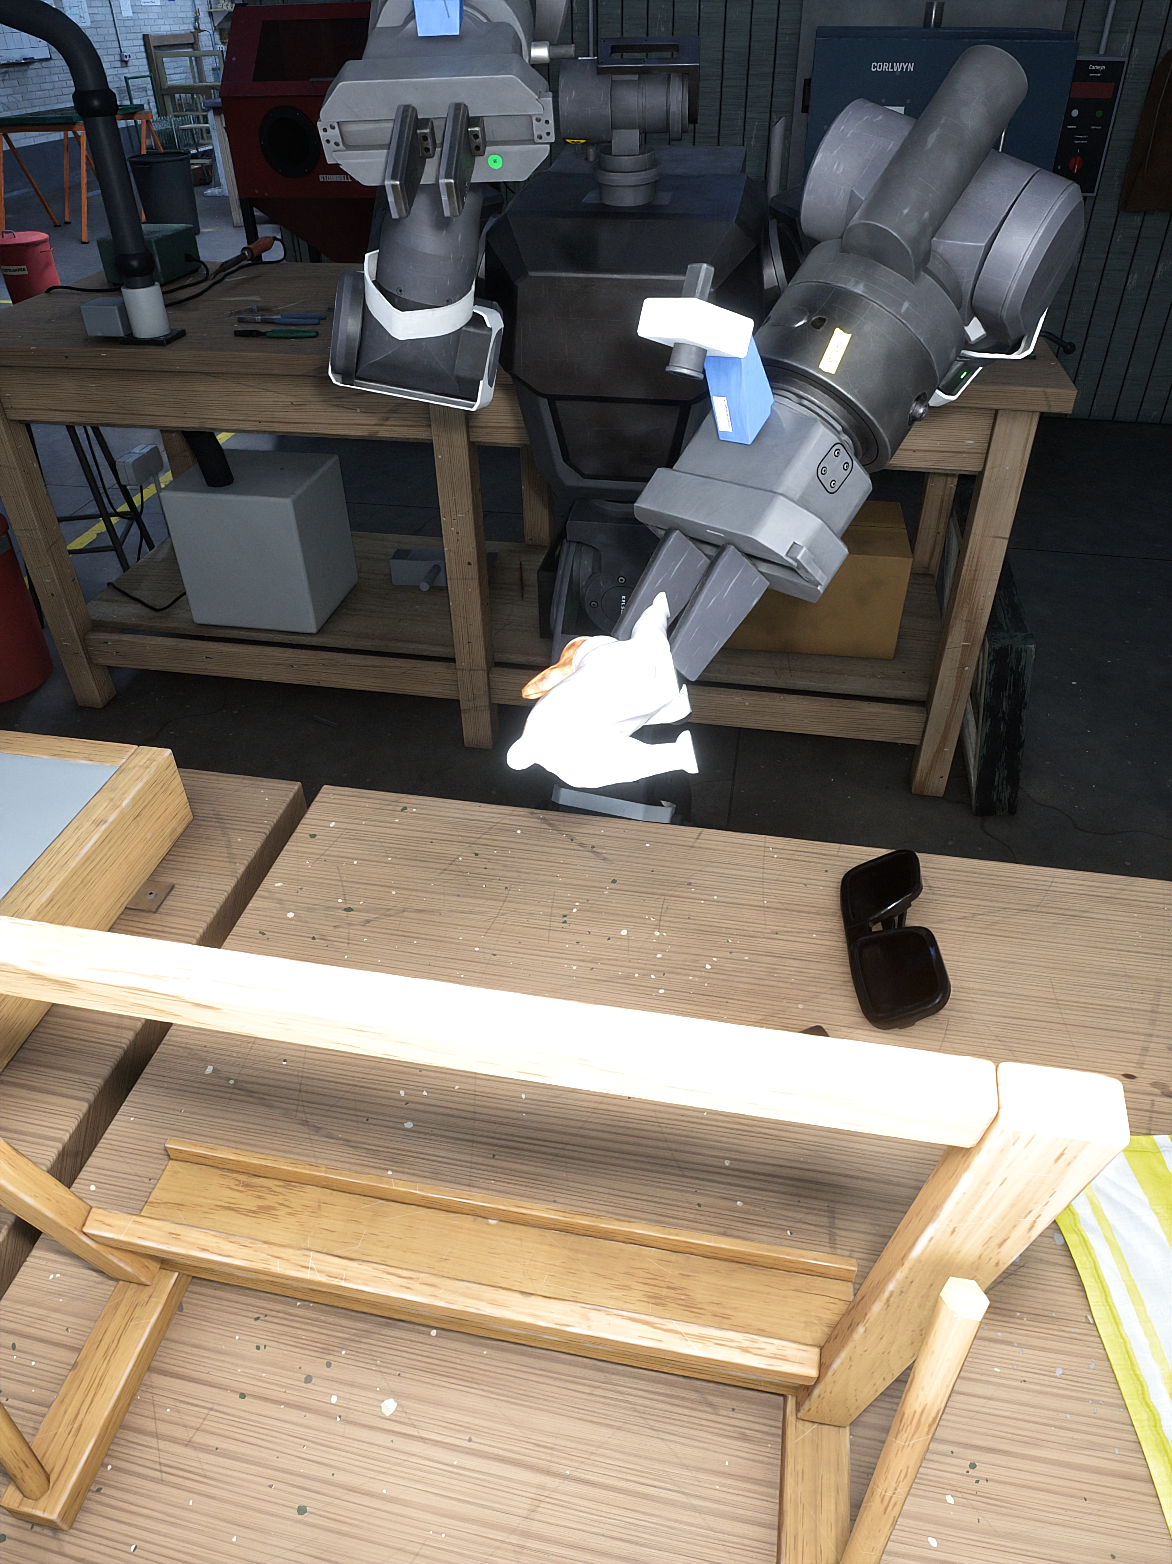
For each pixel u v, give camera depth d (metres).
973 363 0.701
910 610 2.442
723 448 0.479
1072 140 3.009
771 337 0.460
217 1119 0.627
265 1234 0.531
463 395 0.832
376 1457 0.478
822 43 2.889
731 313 0.423
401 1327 0.526
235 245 7.518
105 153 1.739
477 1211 0.537
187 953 0.222
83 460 2.665
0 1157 0.390
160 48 11.593
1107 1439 0.478
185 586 2.363
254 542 2.253
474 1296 0.420
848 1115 0.202
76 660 2.459
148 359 1.909
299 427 2.001
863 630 2.227
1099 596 2.950
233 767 2.339
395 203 0.500
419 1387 0.503
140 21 11.185
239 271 2.454
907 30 2.912
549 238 0.913
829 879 0.791
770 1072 0.198
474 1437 0.484
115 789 0.771
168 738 2.435
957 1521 0.453
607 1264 0.517
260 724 2.477
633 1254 0.521
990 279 0.462
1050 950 0.729
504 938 0.746
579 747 0.409
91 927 0.733
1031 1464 0.470
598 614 1.219
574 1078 0.213
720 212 0.897
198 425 2.040
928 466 1.815
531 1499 0.463
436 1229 0.533
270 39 3.784
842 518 0.463
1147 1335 0.514
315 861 0.815
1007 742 2.059
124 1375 0.489
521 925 0.756
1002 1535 0.448
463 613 2.168
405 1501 0.463
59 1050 0.669
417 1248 0.525
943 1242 0.243
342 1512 0.459
